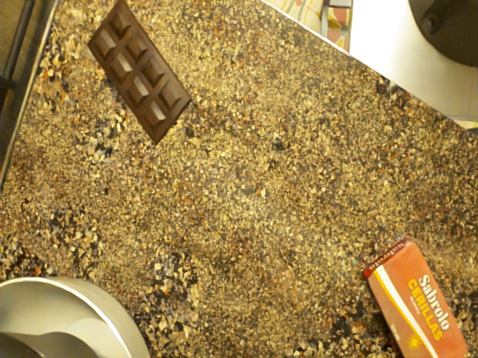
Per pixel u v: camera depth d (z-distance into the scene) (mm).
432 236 356
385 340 369
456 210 351
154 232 395
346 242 368
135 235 399
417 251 336
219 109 377
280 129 370
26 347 353
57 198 409
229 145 378
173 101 375
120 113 392
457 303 357
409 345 342
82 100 397
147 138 390
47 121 405
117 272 405
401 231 360
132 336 331
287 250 377
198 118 381
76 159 403
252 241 381
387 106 354
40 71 402
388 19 501
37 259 418
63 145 404
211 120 379
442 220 354
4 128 406
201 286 392
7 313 369
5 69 383
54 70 400
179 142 385
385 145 357
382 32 503
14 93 402
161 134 383
